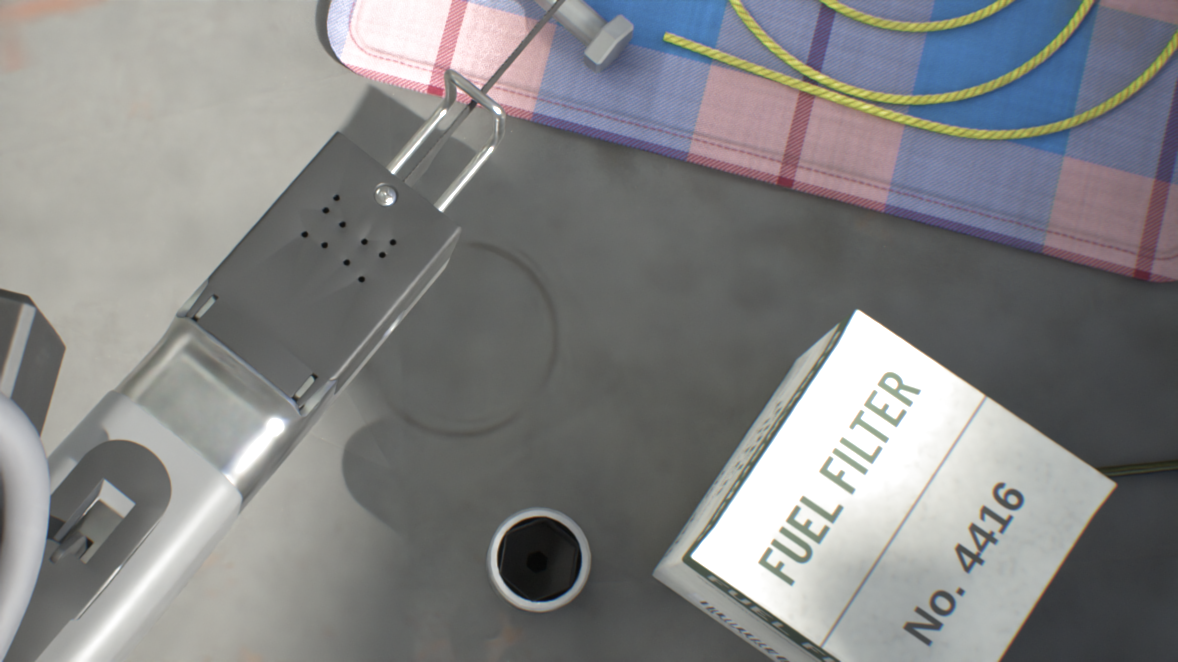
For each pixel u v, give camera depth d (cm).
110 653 50.3
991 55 86.3
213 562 84.1
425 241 54.1
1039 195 85.4
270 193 86.3
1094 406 84.5
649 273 85.6
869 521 70.9
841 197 85.5
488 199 86.1
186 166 86.5
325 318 53.2
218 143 86.7
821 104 86.1
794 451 71.3
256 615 83.7
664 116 86.2
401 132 86.6
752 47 86.5
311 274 53.5
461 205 86.1
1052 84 86.1
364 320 53.3
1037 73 86.2
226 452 51.7
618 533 84.0
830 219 85.8
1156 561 83.5
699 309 85.3
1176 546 83.6
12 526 32.4
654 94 86.3
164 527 50.8
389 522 84.2
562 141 86.5
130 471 49.8
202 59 87.2
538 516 84.0
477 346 85.2
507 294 85.5
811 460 71.3
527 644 83.4
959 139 85.8
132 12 87.6
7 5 87.7
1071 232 85.2
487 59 86.6
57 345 34.9
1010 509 70.9
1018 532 70.8
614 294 85.5
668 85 86.3
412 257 54.0
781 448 71.3
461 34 86.8
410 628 83.6
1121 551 83.6
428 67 86.6
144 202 86.3
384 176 54.5
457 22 86.9
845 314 85.2
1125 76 86.1
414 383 85.0
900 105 86.1
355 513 84.3
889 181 85.6
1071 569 83.5
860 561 70.7
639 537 84.0
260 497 84.4
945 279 85.4
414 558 84.0
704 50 86.2
